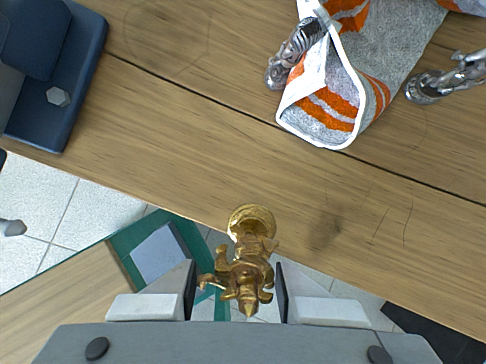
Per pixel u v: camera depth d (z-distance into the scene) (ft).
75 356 0.281
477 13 0.995
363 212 1.121
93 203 3.931
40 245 3.930
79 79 1.006
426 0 1.015
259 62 1.082
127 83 1.068
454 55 0.861
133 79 1.068
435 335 3.336
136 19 1.061
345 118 1.063
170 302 0.355
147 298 0.362
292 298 0.363
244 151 1.094
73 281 1.279
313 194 1.111
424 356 0.283
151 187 1.087
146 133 1.078
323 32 0.862
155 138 1.079
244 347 0.282
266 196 1.105
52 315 1.282
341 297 4.113
